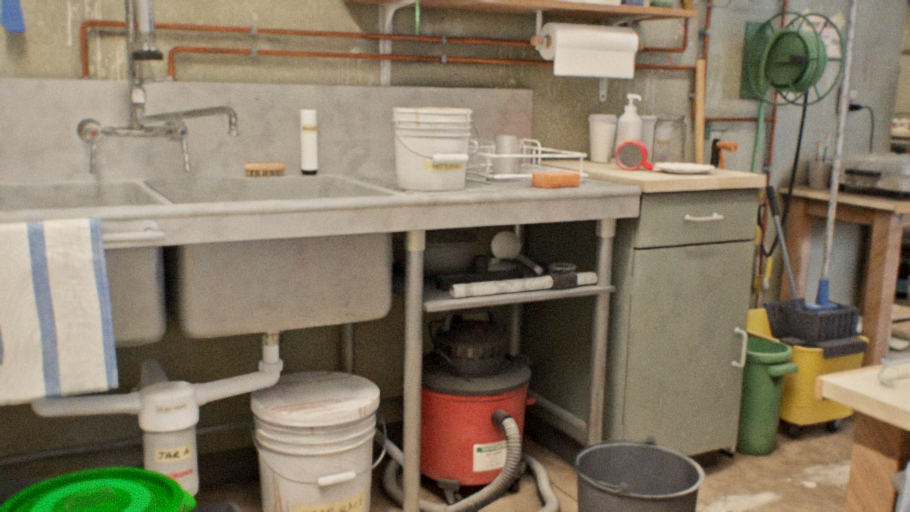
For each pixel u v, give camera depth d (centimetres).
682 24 294.4
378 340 264.5
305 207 185.8
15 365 156.8
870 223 301.0
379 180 229.8
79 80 210.1
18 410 221.8
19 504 156.7
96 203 211.3
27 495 158.8
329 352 257.9
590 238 249.7
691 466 207.9
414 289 206.0
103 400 194.0
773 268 335.8
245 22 229.5
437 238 257.1
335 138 241.8
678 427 250.1
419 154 205.1
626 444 218.0
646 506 191.2
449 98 255.3
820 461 275.0
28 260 155.8
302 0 235.2
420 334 209.1
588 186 227.5
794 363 283.4
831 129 336.1
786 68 292.1
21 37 206.8
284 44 235.2
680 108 300.7
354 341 251.0
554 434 274.7
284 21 234.0
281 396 215.1
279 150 235.3
